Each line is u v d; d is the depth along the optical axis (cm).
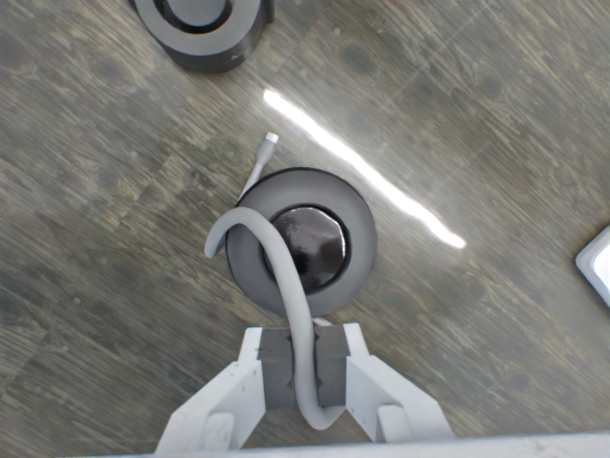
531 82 27.2
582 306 30.6
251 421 8.0
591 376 31.7
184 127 24.9
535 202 28.7
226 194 25.9
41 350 26.1
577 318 30.7
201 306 26.9
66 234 25.1
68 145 24.3
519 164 28.1
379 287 28.3
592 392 32.0
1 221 24.5
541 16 26.6
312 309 16.0
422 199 27.6
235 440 6.3
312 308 16.0
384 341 29.0
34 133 23.9
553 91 27.5
